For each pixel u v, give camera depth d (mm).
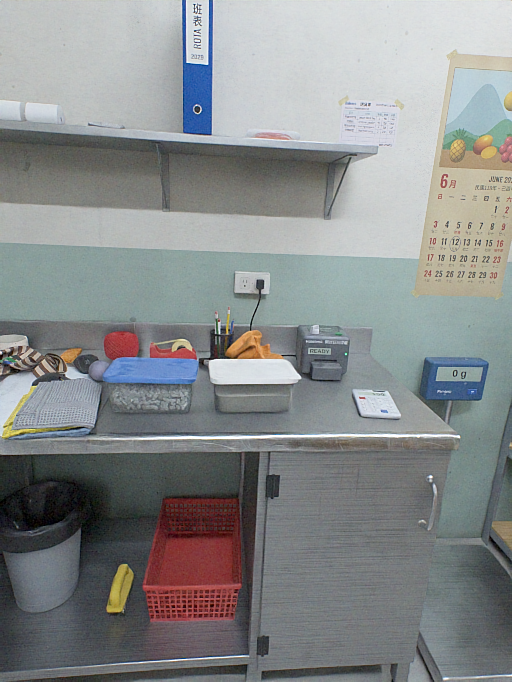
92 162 1386
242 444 990
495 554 1867
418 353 1679
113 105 1347
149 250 1477
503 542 1810
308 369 1373
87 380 1142
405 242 1552
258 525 1096
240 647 1236
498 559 1841
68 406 991
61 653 1201
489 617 1477
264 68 1357
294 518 1075
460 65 1407
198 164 1416
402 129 1444
